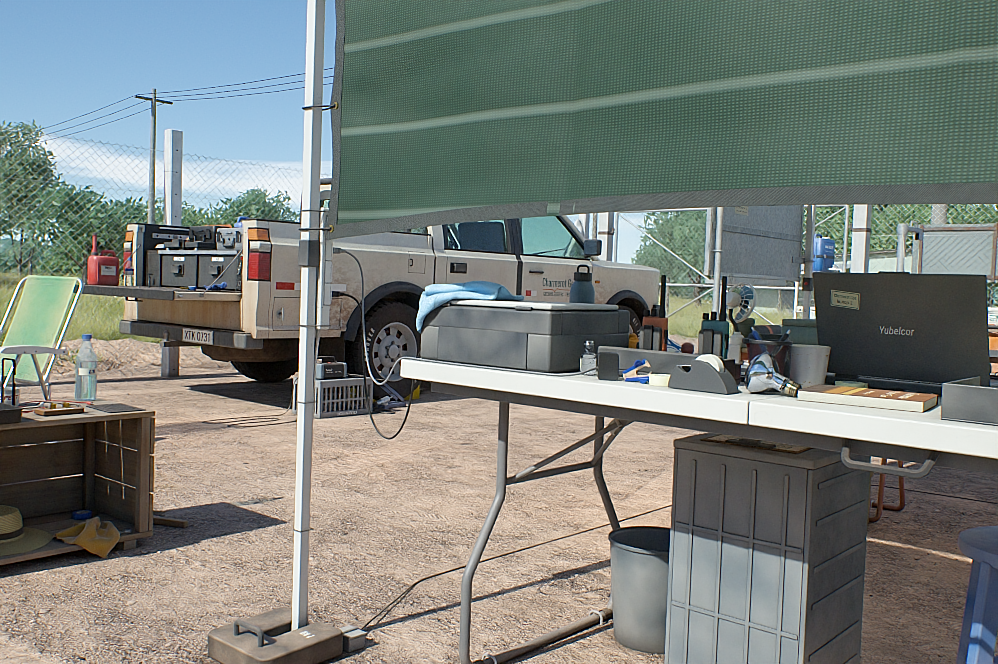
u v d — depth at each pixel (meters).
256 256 6.128
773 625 1.992
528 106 1.849
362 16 2.162
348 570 2.954
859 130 1.413
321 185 8.316
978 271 9.578
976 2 1.308
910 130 1.367
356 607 2.622
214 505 3.721
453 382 2.092
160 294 6.001
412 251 7.162
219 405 6.598
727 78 1.556
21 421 2.814
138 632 2.381
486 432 5.829
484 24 1.923
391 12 2.101
